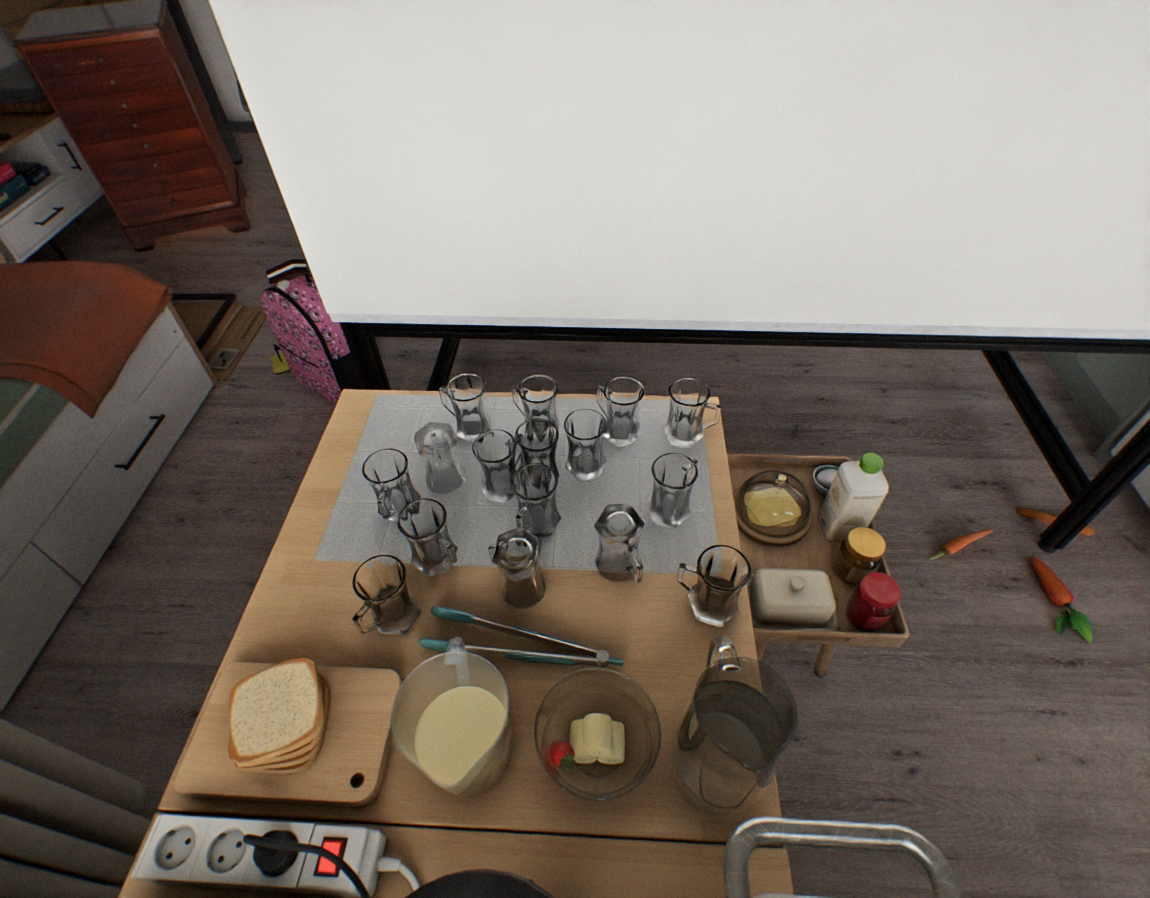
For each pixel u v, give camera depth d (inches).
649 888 25.33
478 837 26.65
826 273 44.61
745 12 33.39
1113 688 59.16
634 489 39.19
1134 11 32.33
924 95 35.81
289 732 27.07
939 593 66.15
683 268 45.03
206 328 98.65
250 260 113.81
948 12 32.85
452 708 28.01
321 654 32.30
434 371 78.65
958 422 82.82
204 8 137.40
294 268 74.39
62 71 95.61
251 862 24.80
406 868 25.58
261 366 93.55
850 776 54.54
